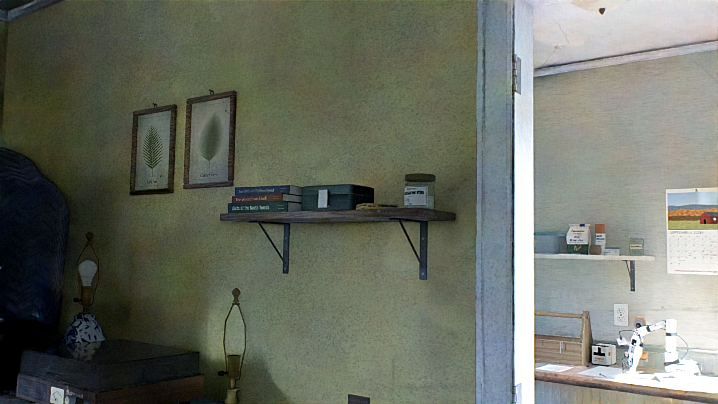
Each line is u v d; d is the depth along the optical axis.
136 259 2.383
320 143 1.919
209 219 2.173
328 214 1.639
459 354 1.608
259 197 1.817
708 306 3.219
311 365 1.874
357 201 1.671
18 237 2.165
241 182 2.098
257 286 2.022
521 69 1.615
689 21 3.041
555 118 3.738
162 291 2.284
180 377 1.885
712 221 3.230
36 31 2.927
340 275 1.839
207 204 2.184
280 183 1.999
